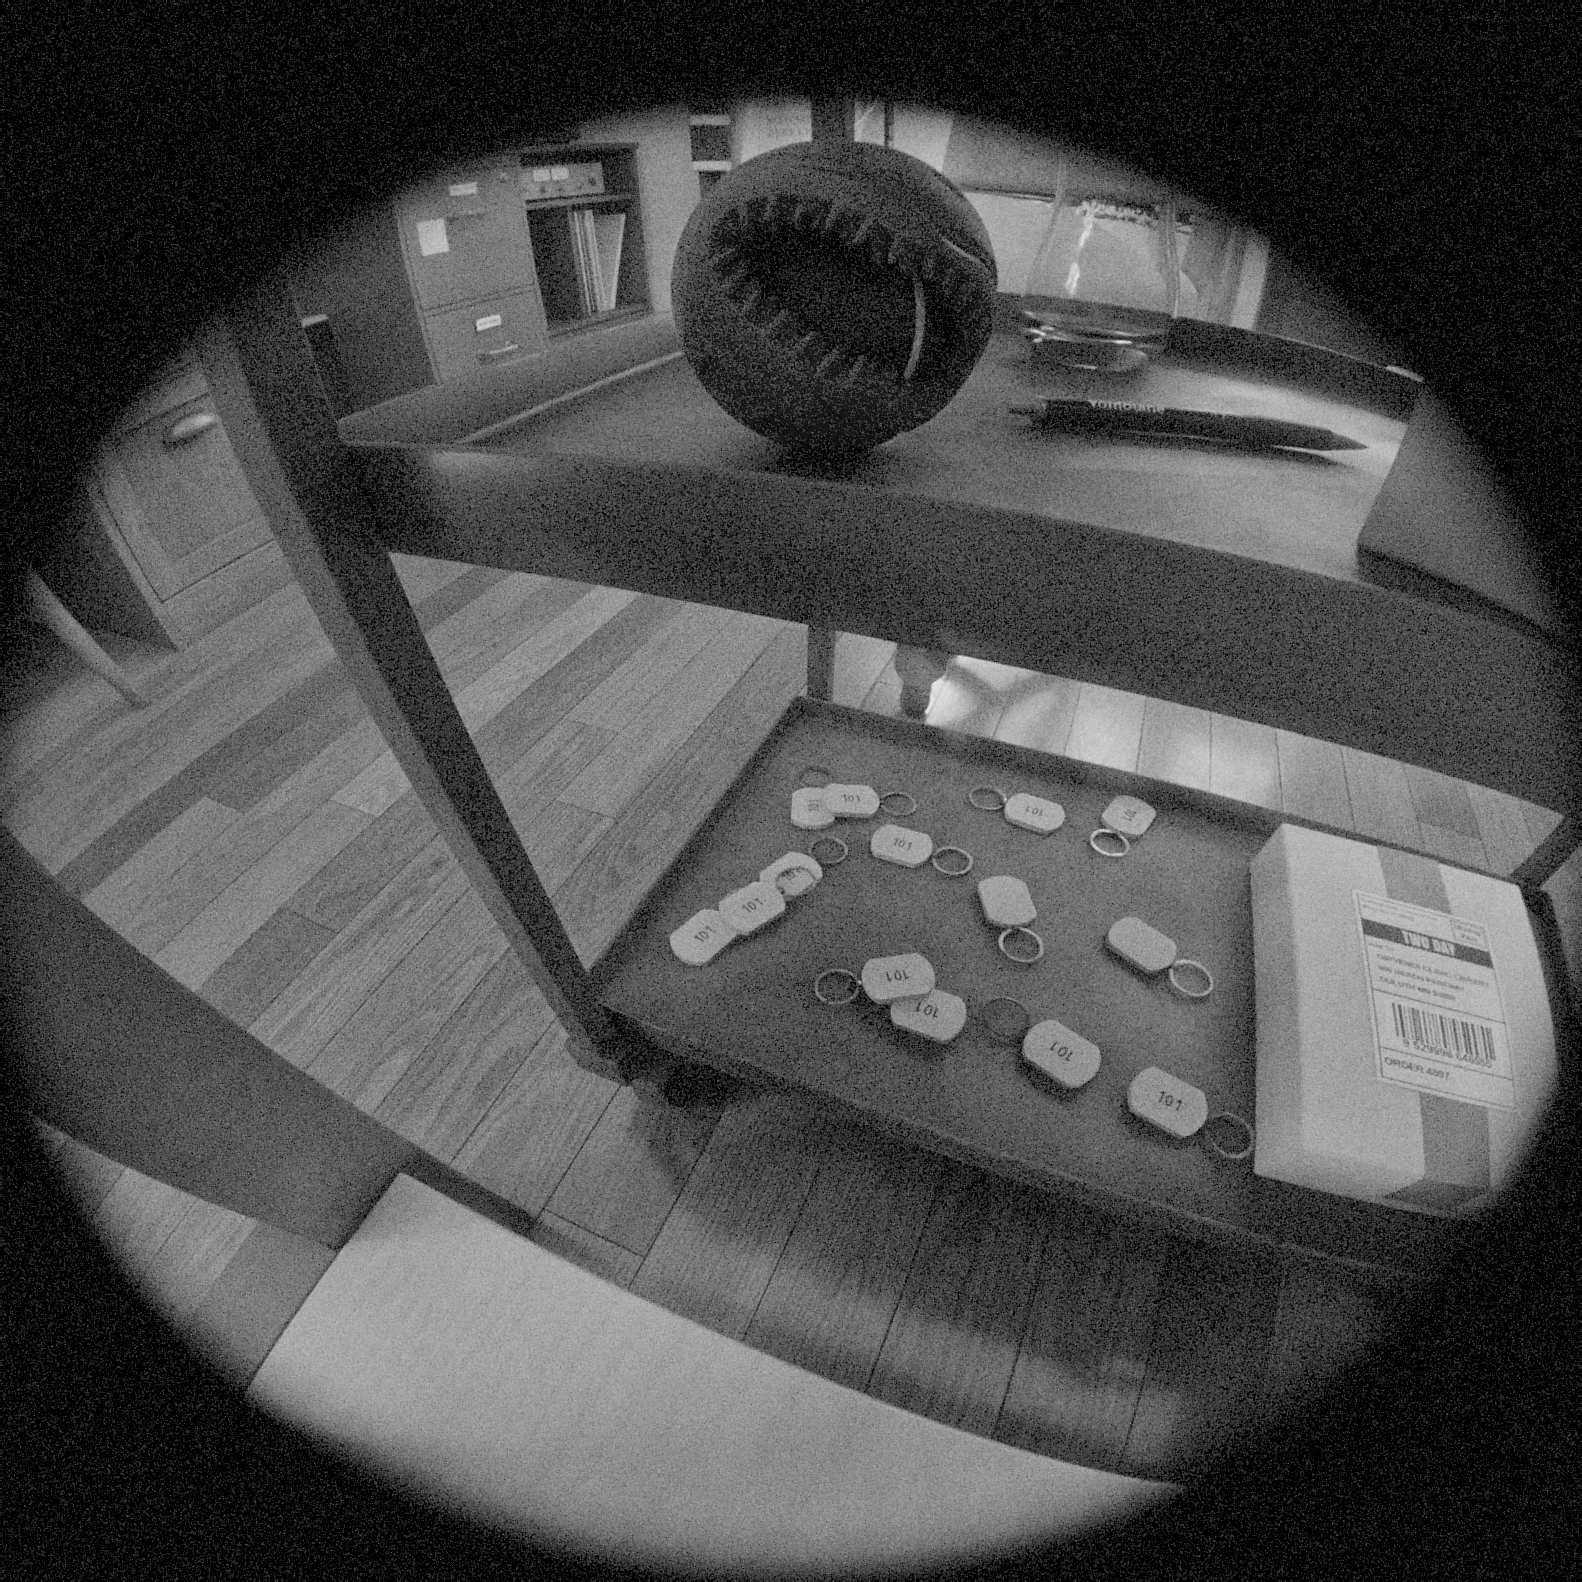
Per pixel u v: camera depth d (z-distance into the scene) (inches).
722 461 8.00
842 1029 17.12
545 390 9.71
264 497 6.27
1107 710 34.01
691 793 30.19
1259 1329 15.96
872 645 38.15
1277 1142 13.84
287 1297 10.52
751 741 32.58
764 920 18.84
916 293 6.35
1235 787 30.17
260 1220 9.46
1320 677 4.65
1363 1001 14.98
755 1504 8.74
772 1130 20.28
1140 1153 14.85
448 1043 22.19
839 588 5.70
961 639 5.62
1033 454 8.22
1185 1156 14.75
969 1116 15.58
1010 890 19.73
